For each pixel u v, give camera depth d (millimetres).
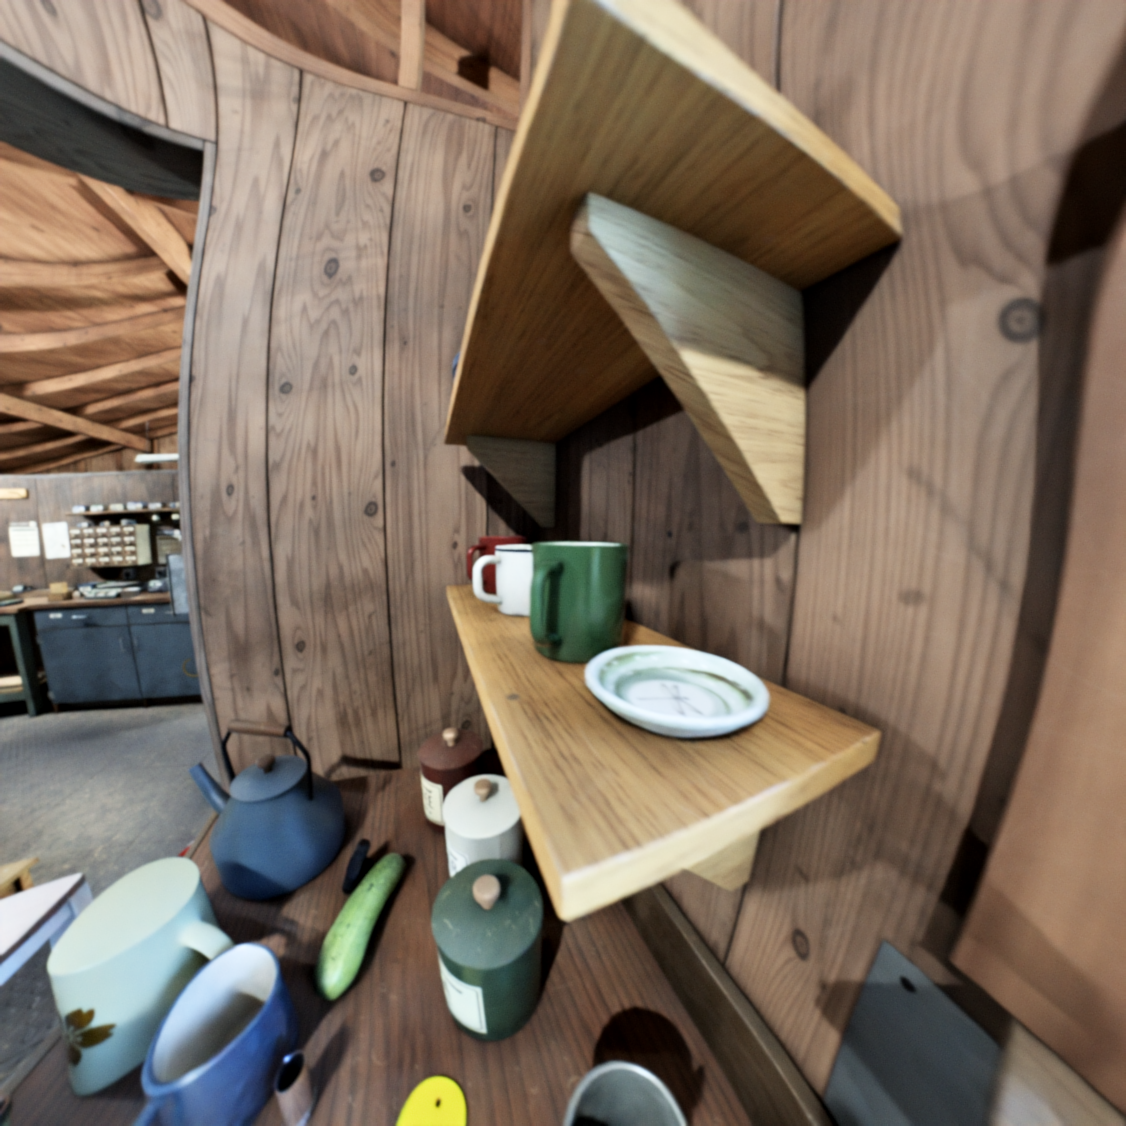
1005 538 111
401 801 539
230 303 475
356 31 815
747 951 224
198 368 473
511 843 375
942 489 131
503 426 482
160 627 2129
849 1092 147
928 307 125
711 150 103
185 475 487
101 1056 196
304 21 815
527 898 282
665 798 121
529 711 185
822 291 170
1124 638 76
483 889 267
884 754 154
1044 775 90
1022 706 105
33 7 352
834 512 179
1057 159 88
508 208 136
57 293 1805
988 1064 106
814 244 142
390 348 581
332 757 622
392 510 617
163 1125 161
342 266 531
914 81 113
